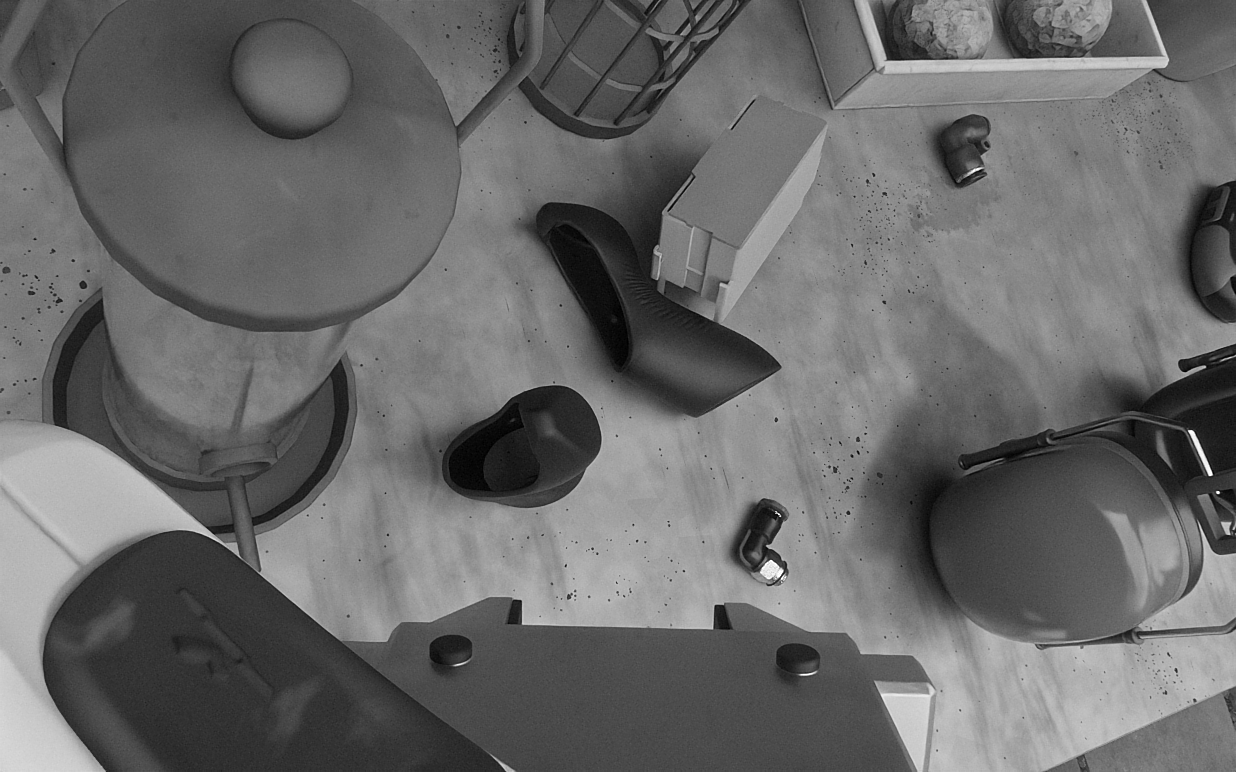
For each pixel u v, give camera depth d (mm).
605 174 491
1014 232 591
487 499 381
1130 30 631
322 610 389
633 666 144
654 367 435
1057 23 590
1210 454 557
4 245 379
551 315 460
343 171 198
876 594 490
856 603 484
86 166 188
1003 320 570
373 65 211
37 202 387
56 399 361
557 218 444
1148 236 637
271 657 60
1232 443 545
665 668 144
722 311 456
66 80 403
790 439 493
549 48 487
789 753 124
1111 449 435
